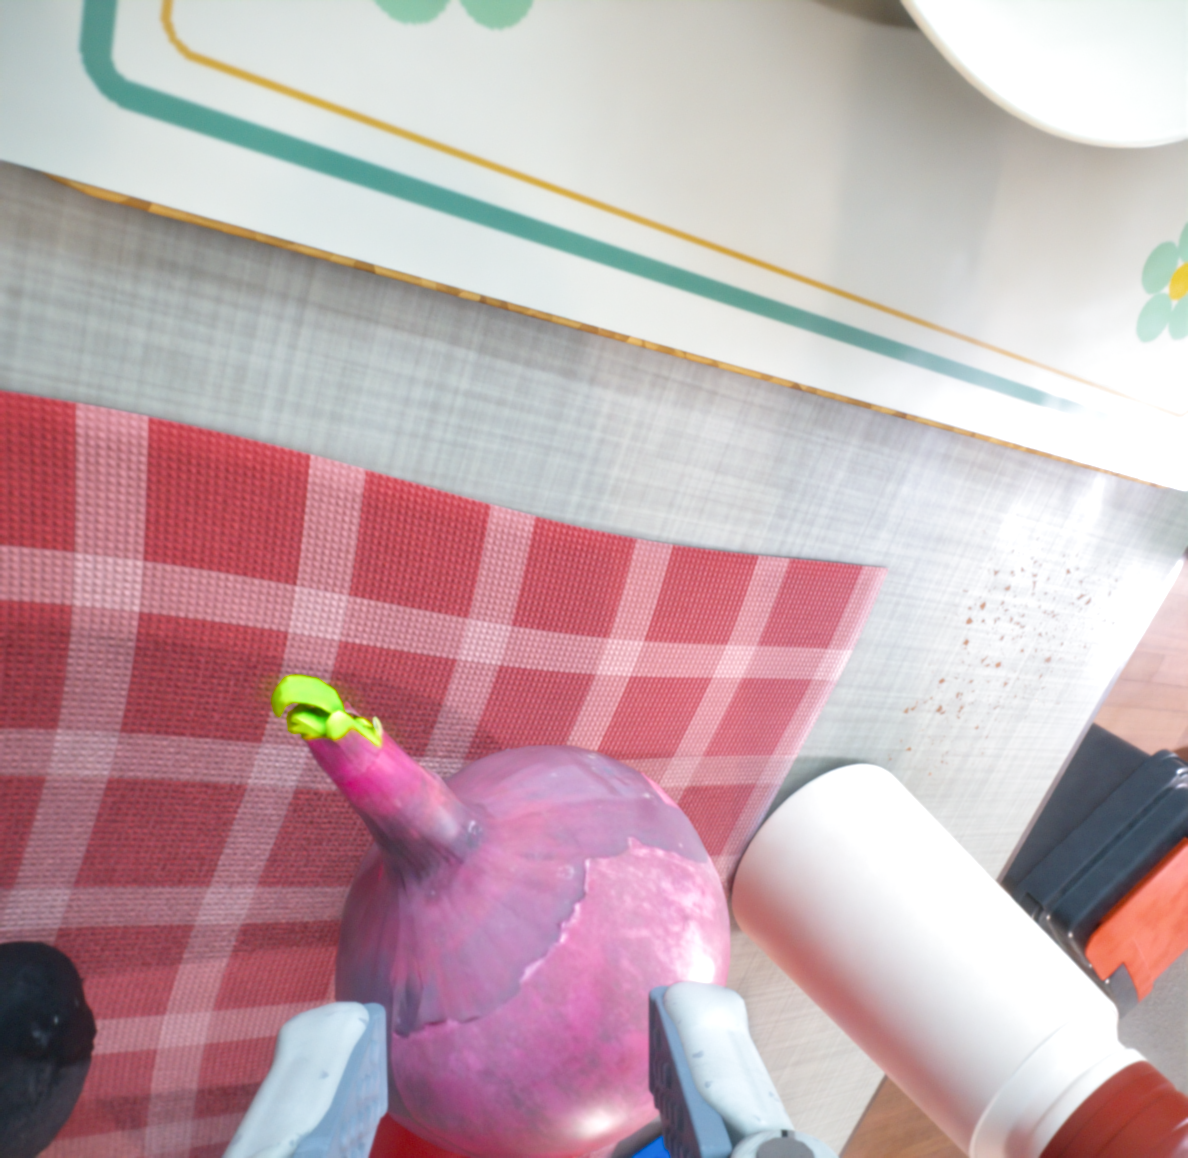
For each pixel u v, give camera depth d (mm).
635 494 184
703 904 158
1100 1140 182
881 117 168
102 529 140
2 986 140
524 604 182
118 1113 192
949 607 249
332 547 158
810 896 232
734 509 198
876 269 183
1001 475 235
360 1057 116
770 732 236
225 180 125
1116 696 1861
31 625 141
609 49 141
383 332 147
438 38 129
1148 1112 183
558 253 151
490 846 148
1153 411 246
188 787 166
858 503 215
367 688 174
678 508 191
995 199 189
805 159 164
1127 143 171
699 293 166
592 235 152
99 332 129
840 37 157
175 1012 187
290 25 121
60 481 134
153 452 138
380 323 146
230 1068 201
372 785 135
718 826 243
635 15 140
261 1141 100
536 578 181
